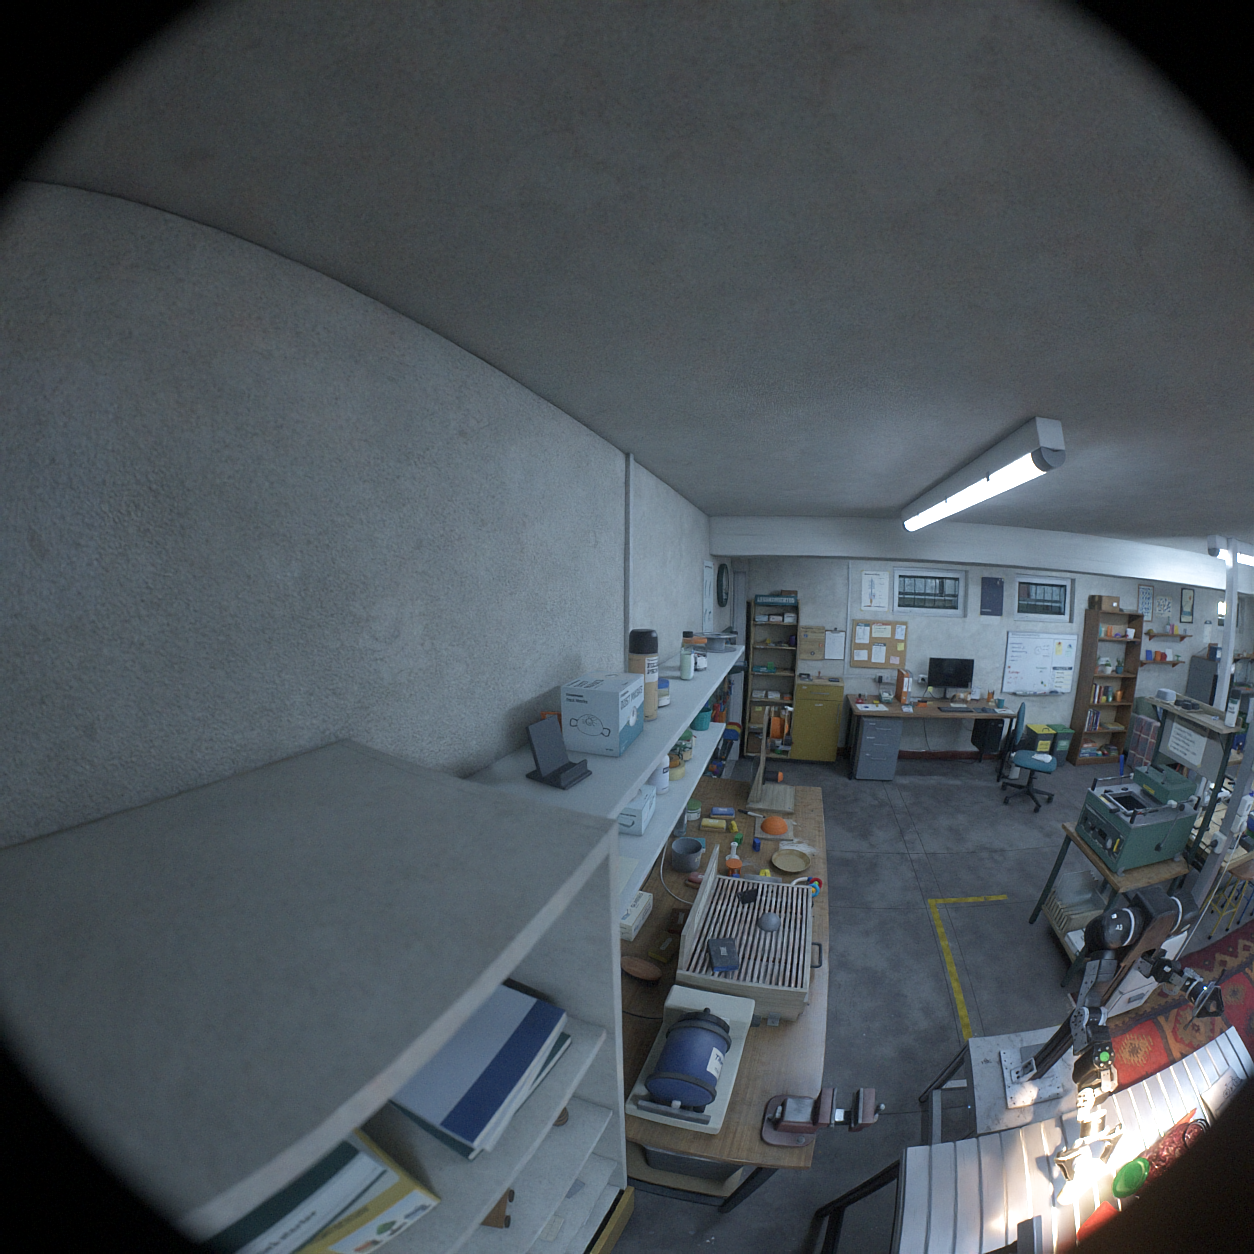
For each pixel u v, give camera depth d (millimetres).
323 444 373
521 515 751
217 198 130
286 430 326
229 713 289
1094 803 1217
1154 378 270
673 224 318
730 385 722
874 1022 1201
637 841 924
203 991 78
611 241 347
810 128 170
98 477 148
